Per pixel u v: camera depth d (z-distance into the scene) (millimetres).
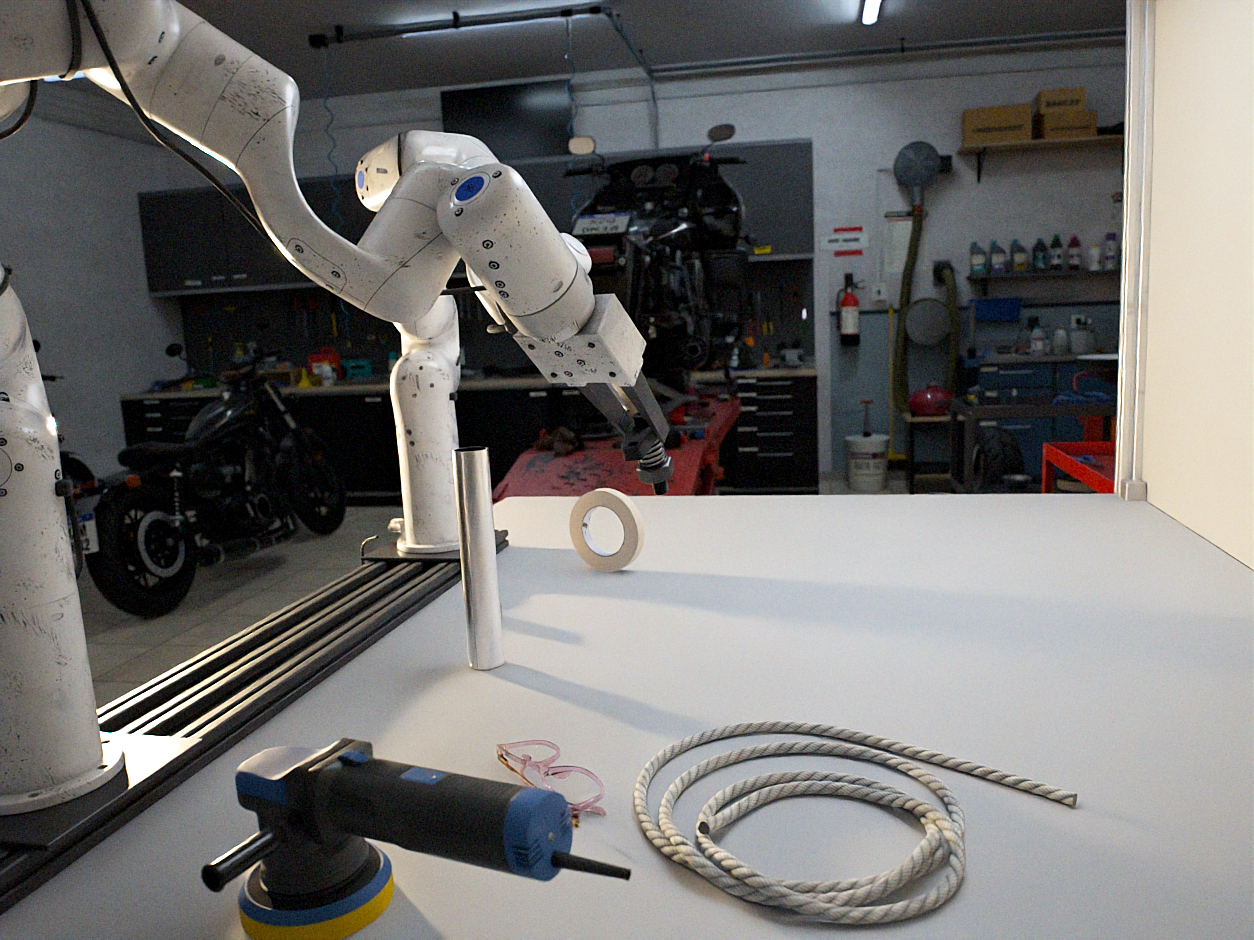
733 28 5886
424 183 762
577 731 915
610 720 936
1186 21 1537
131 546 4393
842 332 6786
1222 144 1406
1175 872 640
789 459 6264
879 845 695
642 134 6910
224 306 7689
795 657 1082
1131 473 1838
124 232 7119
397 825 578
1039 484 4122
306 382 6874
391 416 6696
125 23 622
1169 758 800
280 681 994
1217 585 1262
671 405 4339
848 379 6953
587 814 760
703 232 4816
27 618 720
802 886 635
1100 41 6248
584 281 797
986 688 968
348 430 6802
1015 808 735
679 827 734
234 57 703
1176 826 696
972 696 950
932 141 6576
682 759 847
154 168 7458
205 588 4890
